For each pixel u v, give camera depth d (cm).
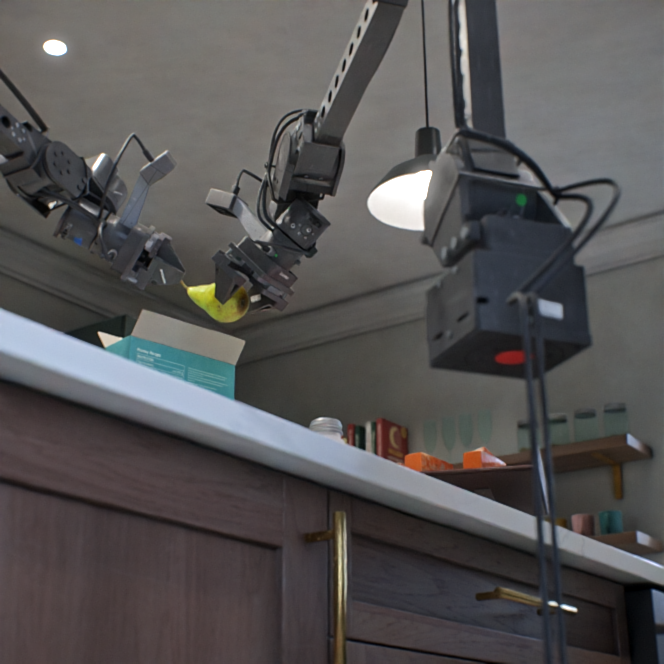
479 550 139.5
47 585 85.9
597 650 163.0
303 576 110.1
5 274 456.1
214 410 98.3
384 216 248.7
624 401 434.4
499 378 468.7
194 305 519.9
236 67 348.3
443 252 95.5
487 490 178.6
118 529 92.9
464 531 138.4
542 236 91.7
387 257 473.5
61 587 86.9
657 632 169.9
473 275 87.5
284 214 154.1
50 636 85.1
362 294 508.7
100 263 477.9
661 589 179.6
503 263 88.6
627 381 436.0
